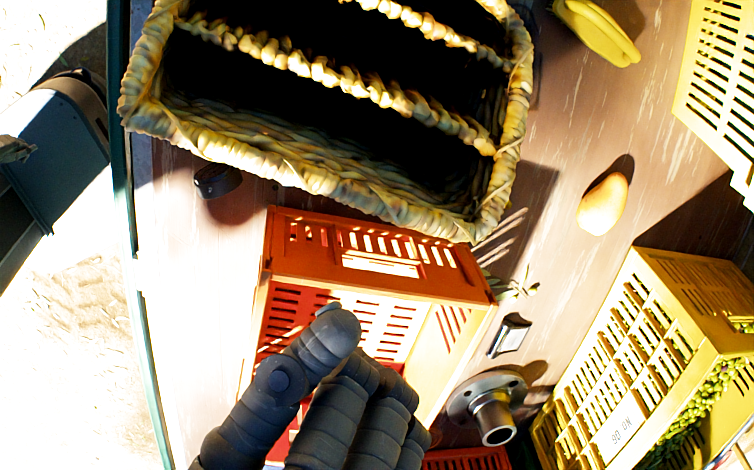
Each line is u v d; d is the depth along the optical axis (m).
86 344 1.670
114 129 0.627
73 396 1.843
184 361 0.850
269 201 0.680
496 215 0.417
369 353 0.828
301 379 0.120
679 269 0.701
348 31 0.536
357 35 0.542
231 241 0.713
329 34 0.537
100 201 1.076
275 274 0.541
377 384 0.137
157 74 0.386
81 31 1.069
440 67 0.564
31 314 1.588
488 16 0.460
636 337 0.709
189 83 0.467
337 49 0.499
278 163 0.372
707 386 0.679
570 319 0.832
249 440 0.121
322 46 0.516
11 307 1.569
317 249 0.615
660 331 0.638
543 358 0.887
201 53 0.529
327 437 0.119
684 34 0.526
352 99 0.581
